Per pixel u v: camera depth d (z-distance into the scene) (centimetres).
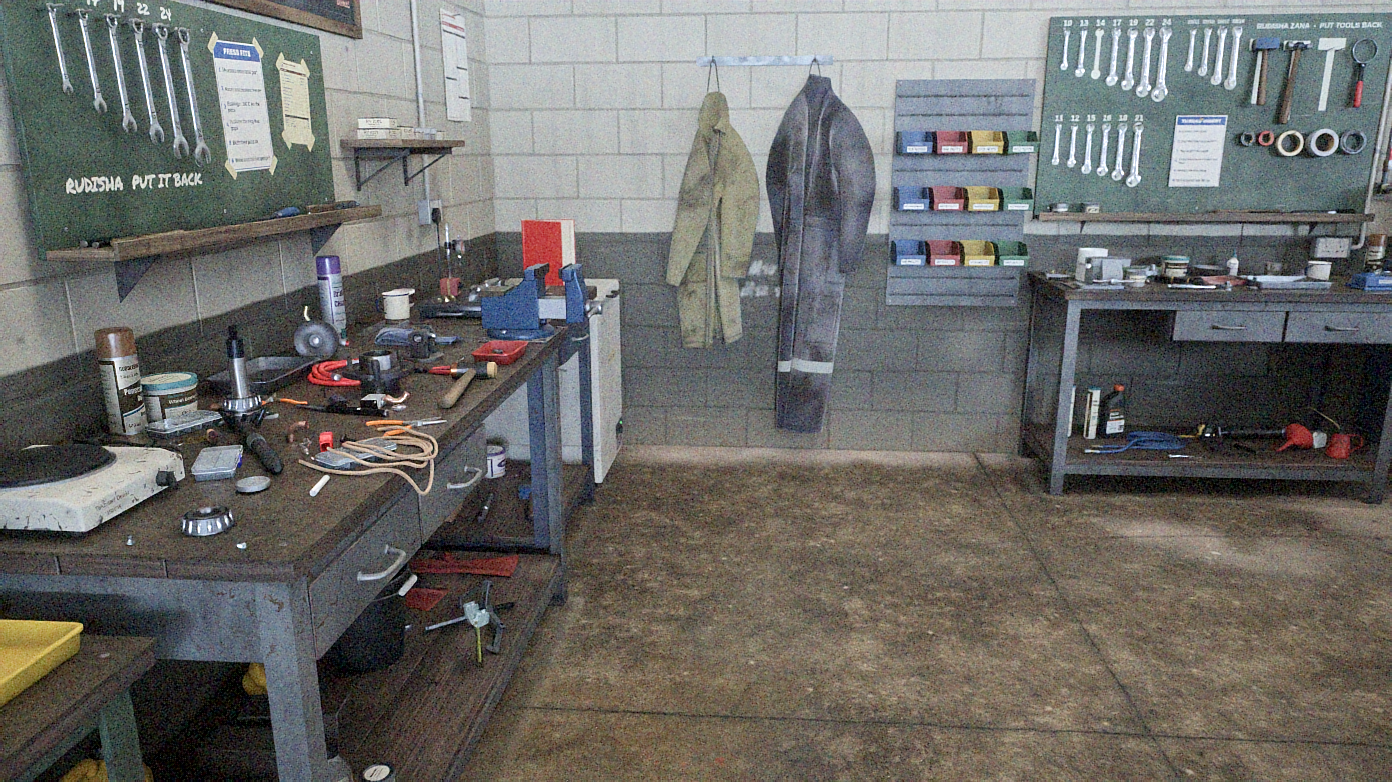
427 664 243.3
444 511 194.2
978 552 348.7
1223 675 267.4
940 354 451.2
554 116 437.4
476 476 201.0
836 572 332.5
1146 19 403.6
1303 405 443.6
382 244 324.1
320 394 213.7
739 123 431.6
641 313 457.7
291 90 254.4
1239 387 443.8
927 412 459.2
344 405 203.5
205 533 135.6
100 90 183.2
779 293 449.9
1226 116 410.3
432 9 365.9
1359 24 397.6
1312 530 368.1
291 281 264.0
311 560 133.9
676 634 290.4
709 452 463.2
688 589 319.9
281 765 140.2
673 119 433.4
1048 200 425.7
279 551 130.7
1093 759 230.9
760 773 225.9
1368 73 402.1
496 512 344.5
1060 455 400.5
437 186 375.0
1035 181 427.6
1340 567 335.8
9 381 167.7
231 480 158.6
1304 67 403.5
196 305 221.5
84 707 115.2
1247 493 407.4
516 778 224.3
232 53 226.8
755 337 456.3
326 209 260.8
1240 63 405.1
